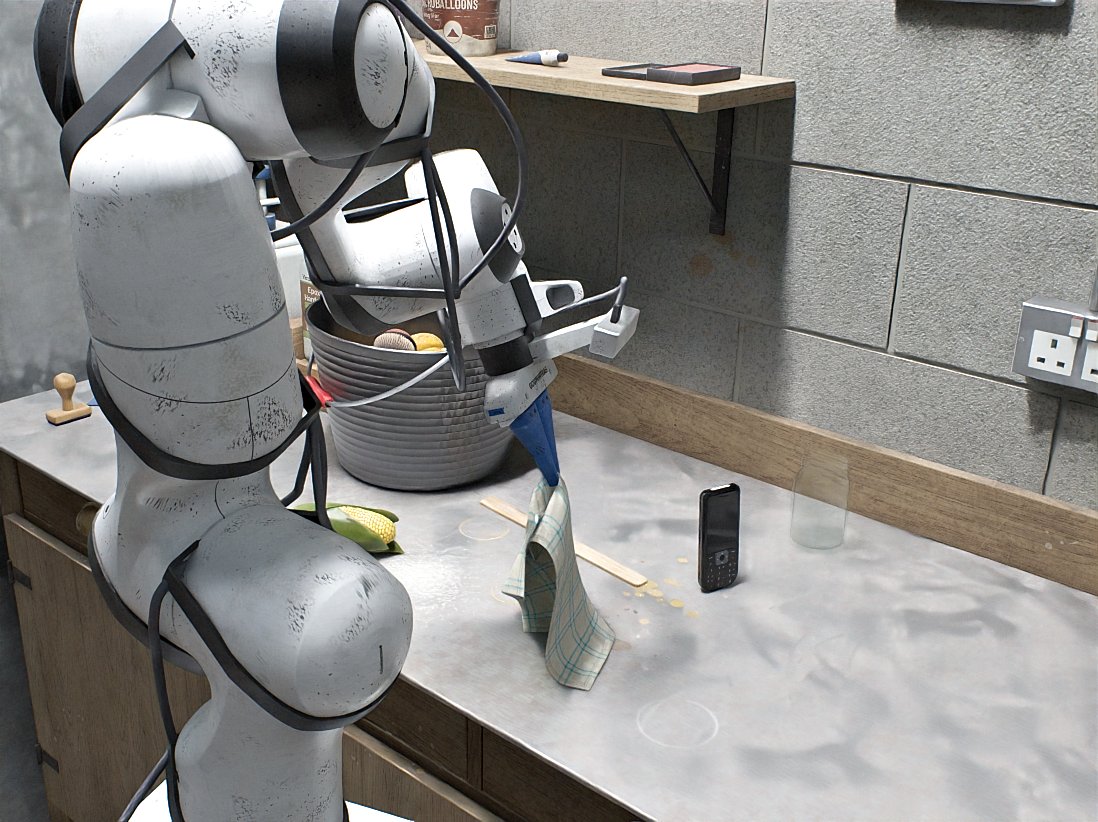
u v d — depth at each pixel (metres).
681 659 1.319
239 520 0.758
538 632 1.362
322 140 0.675
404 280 1.052
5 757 2.237
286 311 0.707
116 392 0.679
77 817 2.054
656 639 1.354
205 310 0.649
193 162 0.632
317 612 0.693
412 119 0.853
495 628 1.368
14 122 1.944
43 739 2.062
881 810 1.102
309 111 0.658
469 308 1.150
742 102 1.484
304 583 0.705
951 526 1.567
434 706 1.334
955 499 1.553
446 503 1.658
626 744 1.180
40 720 2.048
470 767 1.320
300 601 0.698
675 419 1.821
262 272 0.672
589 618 1.342
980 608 1.434
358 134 0.676
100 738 1.903
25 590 1.941
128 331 0.651
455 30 1.719
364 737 1.417
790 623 1.392
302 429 0.739
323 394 1.651
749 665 1.311
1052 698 1.270
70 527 1.826
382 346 1.744
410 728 1.376
